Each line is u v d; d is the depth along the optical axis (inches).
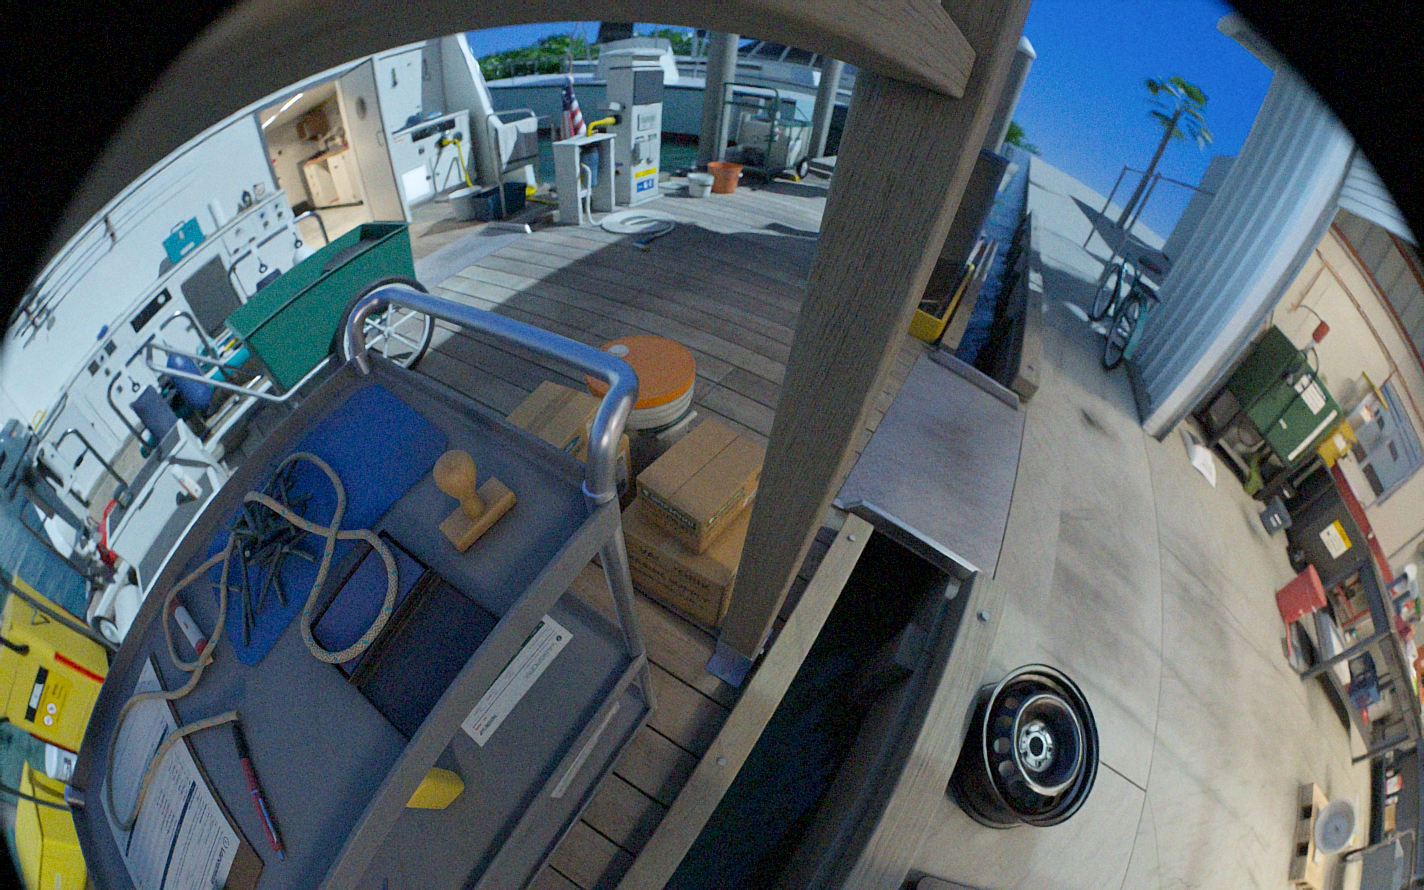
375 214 100.72
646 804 39.78
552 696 24.35
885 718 49.04
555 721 23.76
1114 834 40.35
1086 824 41.05
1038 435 71.39
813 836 46.43
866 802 41.61
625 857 37.27
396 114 77.01
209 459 43.37
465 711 10.91
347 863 7.74
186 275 43.88
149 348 21.35
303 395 59.97
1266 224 28.46
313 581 11.37
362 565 11.47
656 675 45.47
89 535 25.73
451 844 19.77
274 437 13.43
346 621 10.63
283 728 9.31
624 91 69.79
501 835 20.52
